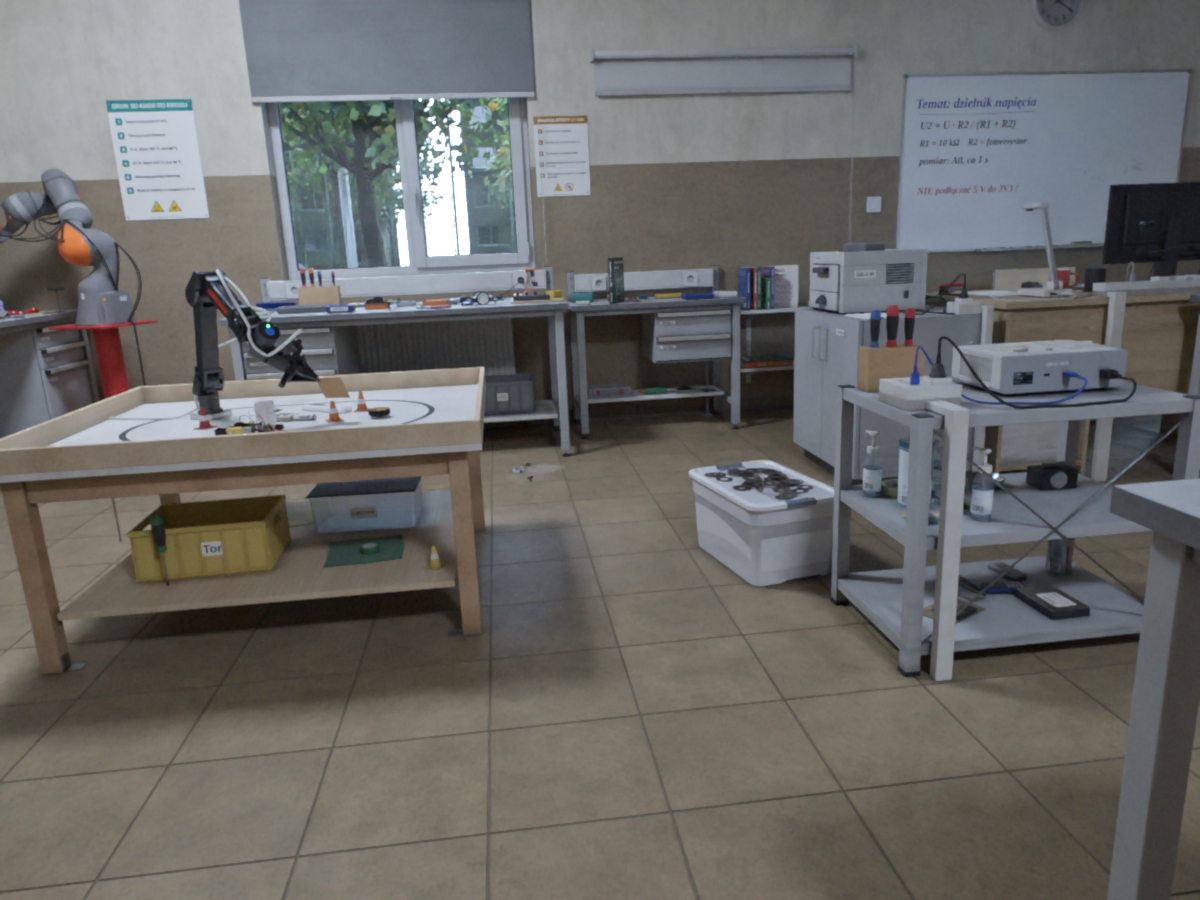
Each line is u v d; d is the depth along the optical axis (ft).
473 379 9.960
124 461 6.546
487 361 15.512
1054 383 6.522
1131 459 12.124
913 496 6.070
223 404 9.292
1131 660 6.505
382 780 5.395
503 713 6.121
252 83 14.184
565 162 15.166
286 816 5.084
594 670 6.691
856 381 10.552
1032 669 6.432
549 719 6.018
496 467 13.148
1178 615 2.557
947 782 5.147
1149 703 2.686
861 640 7.007
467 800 5.163
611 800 5.108
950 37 15.535
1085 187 16.495
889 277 11.170
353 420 8.065
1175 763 2.689
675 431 15.173
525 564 9.020
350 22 14.161
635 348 16.145
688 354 14.768
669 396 15.457
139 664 7.108
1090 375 6.545
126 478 6.737
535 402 15.261
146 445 6.539
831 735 5.684
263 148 14.492
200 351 8.219
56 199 13.088
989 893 4.269
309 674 6.816
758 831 4.787
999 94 15.852
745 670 6.594
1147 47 16.049
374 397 9.344
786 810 4.954
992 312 10.443
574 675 6.626
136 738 5.993
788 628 7.279
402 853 4.728
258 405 7.796
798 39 15.200
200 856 4.770
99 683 6.810
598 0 14.622
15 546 6.719
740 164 15.587
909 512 6.148
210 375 8.342
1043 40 15.766
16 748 5.929
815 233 16.070
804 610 7.620
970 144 16.004
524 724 5.968
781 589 8.100
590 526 10.169
